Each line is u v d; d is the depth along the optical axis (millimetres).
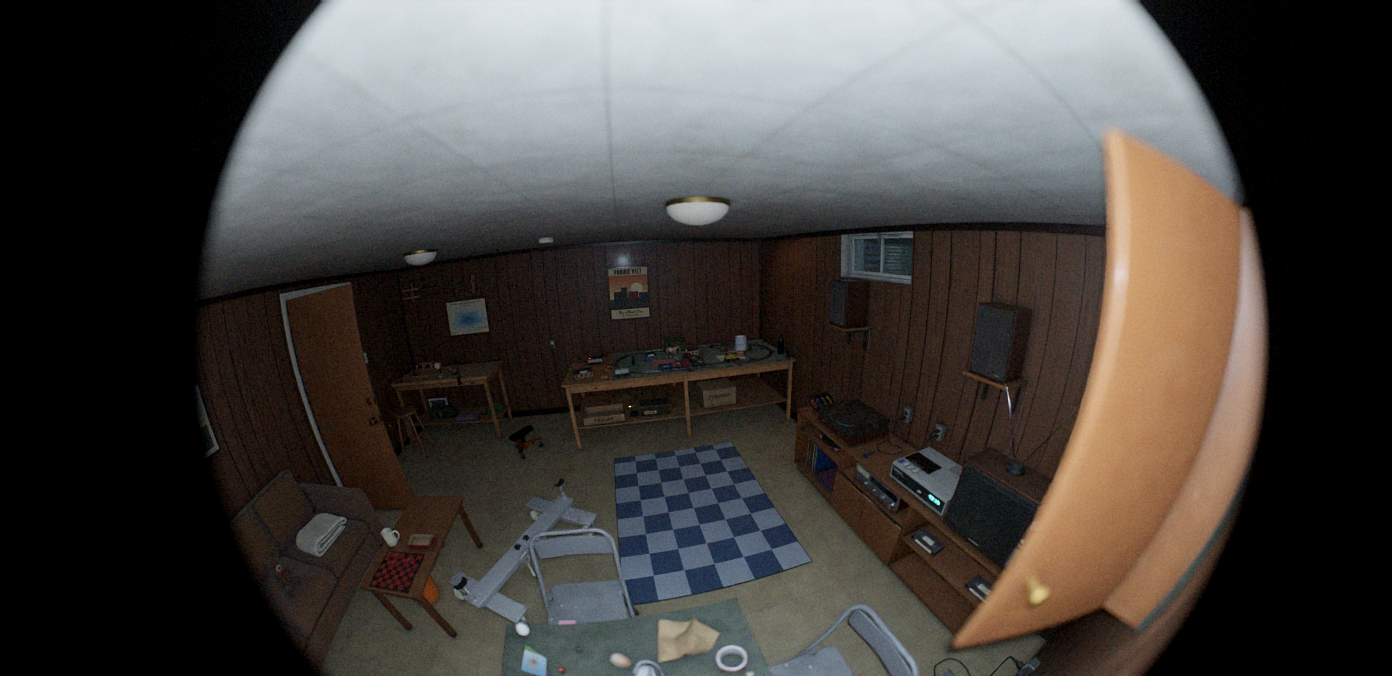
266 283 837
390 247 1275
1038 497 890
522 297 3561
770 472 2884
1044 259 1127
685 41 265
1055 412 1120
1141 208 118
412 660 726
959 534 1228
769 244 4069
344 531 1033
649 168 795
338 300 1389
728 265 4248
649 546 2011
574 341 3886
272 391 963
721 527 2216
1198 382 120
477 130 382
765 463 3026
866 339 2546
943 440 1838
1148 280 130
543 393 3903
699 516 2332
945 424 1824
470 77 239
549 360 3839
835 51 275
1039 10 110
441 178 548
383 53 128
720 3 202
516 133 438
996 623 238
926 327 1944
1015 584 219
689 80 356
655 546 2015
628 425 3767
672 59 300
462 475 2519
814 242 3105
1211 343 107
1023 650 843
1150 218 117
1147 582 144
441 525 1392
